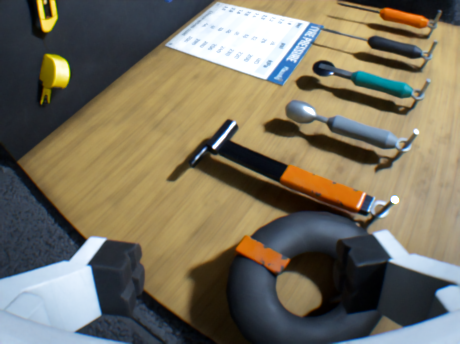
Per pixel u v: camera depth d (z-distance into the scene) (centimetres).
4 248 35.2
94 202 40.0
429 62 51.3
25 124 47.9
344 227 28.1
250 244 27.4
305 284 27.1
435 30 58.1
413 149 38.3
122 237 35.2
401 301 5.2
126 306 6.2
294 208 35.7
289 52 61.1
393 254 6.0
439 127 39.9
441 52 52.6
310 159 41.3
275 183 39.3
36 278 5.4
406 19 57.3
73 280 5.9
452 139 37.5
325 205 35.0
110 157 46.8
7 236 37.0
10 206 41.8
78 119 54.7
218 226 35.3
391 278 5.6
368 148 40.5
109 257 6.9
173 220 36.8
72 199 40.6
